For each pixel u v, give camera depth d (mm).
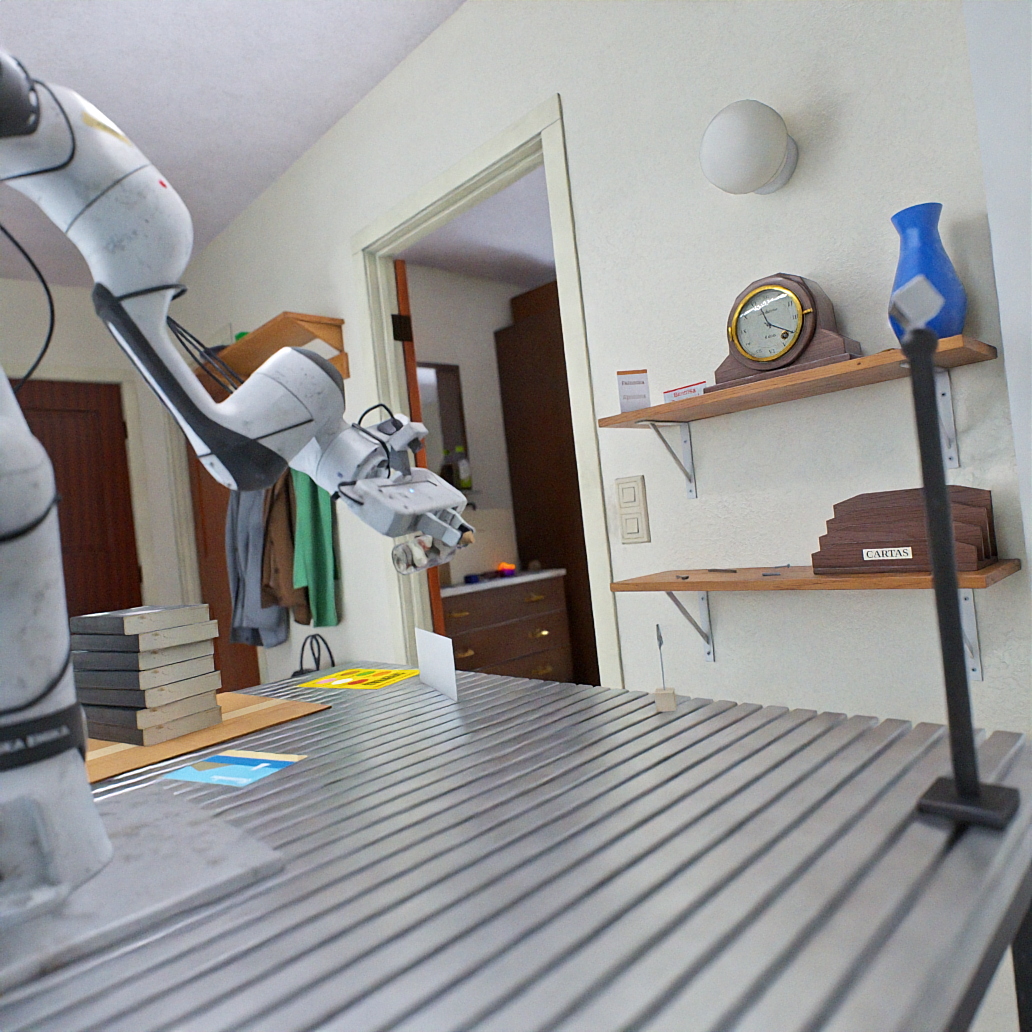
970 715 567
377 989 433
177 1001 434
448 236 3421
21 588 565
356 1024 396
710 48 1412
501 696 1129
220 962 473
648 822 630
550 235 3541
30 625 577
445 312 3839
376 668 1493
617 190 1598
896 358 1038
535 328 3833
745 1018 368
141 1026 413
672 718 914
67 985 462
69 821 583
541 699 1083
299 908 531
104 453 3569
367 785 784
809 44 1275
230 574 2857
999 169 1038
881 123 1201
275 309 2803
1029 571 1049
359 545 2486
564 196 1694
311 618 2646
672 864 538
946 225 1144
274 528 2594
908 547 1077
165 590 3717
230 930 514
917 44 1153
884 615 1257
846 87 1236
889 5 1178
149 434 3722
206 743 1018
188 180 2654
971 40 1050
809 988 386
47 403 3416
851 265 1253
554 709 1021
